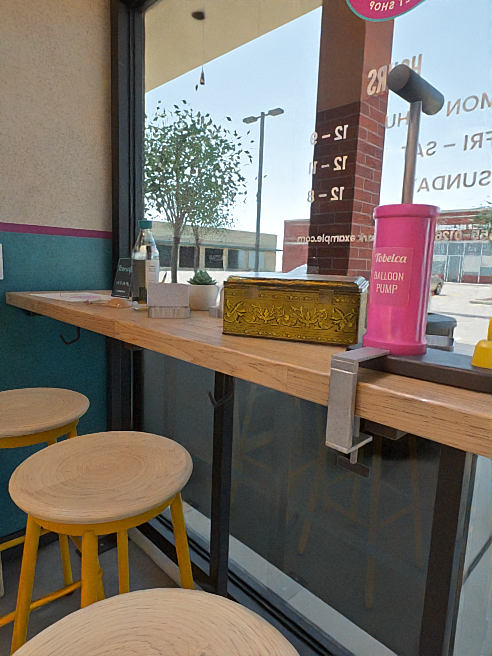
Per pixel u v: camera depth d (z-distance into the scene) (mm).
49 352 1558
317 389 498
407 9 830
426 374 467
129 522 686
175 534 818
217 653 415
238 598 1283
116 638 427
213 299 1068
